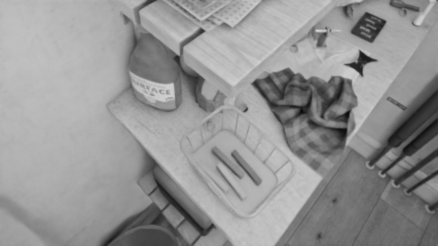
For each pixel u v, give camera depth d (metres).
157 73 0.558
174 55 0.769
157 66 0.550
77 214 0.848
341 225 1.332
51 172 0.664
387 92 1.264
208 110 0.640
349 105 0.626
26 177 0.614
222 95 0.606
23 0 0.417
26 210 0.672
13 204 0.630
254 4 0.285
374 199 1.406
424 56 1.079
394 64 0.745
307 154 0.581
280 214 0.519
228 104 0.633
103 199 0.914
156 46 0.531
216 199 0.533
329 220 1.344
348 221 1.343
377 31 0.812
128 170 0.931
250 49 0.259
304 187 0.549
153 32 0.291
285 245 1.277
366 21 0.838
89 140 0.702
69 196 0.768
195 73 0.692
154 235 1.133
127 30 0.597
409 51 0.775
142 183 0.979
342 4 0.879
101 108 0.670
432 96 1.083
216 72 0.243
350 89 0.667
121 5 0.306
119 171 0.891
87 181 0.792
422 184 1.330
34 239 0.758
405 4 0.884
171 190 0.804
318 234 1.307
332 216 1.355
